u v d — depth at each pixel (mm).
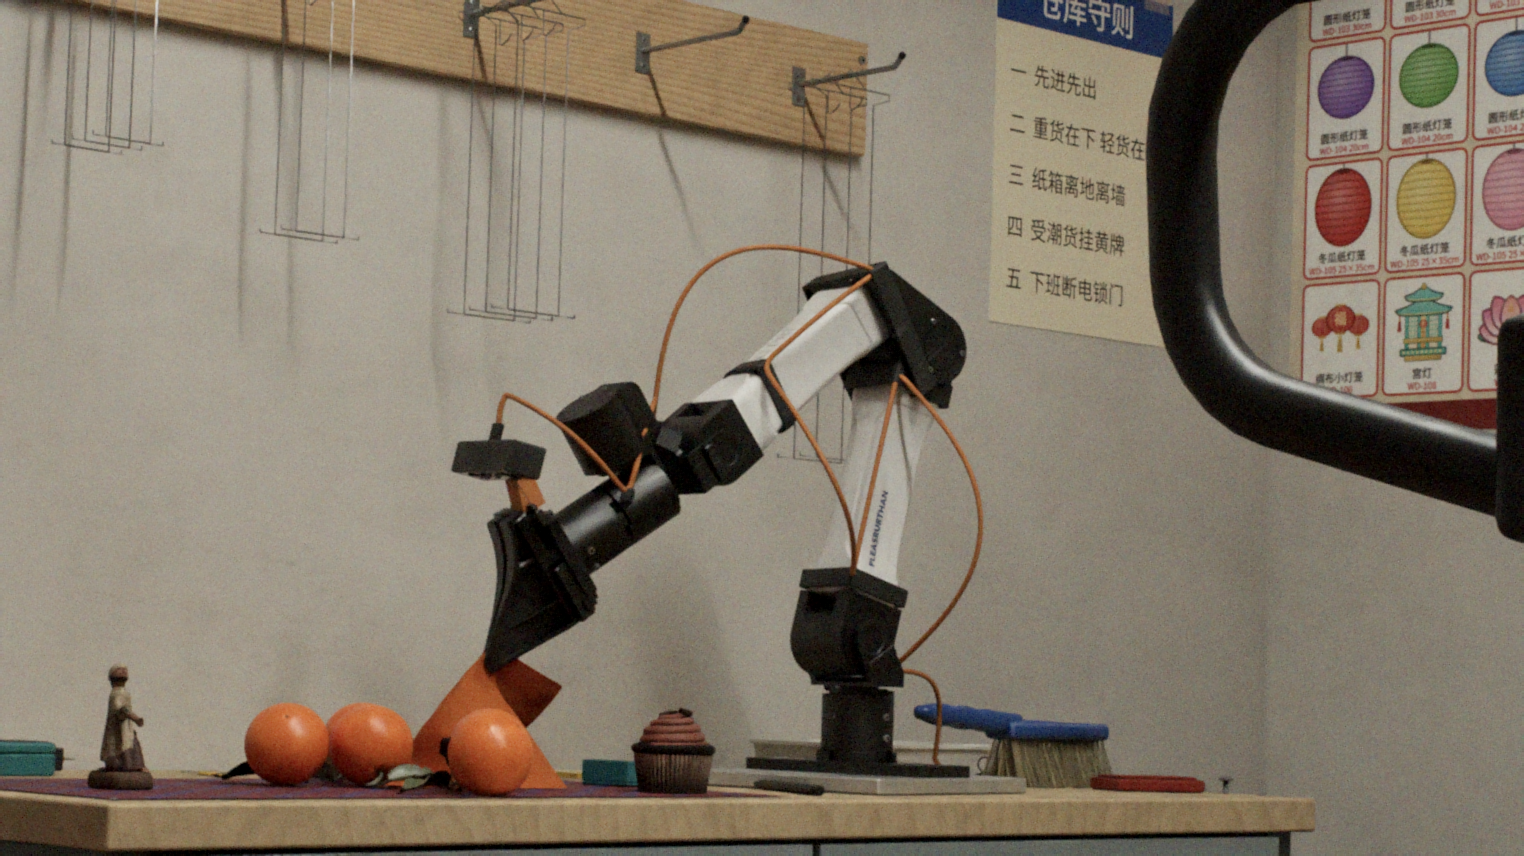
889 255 3220
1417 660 3473
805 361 2579
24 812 1998
